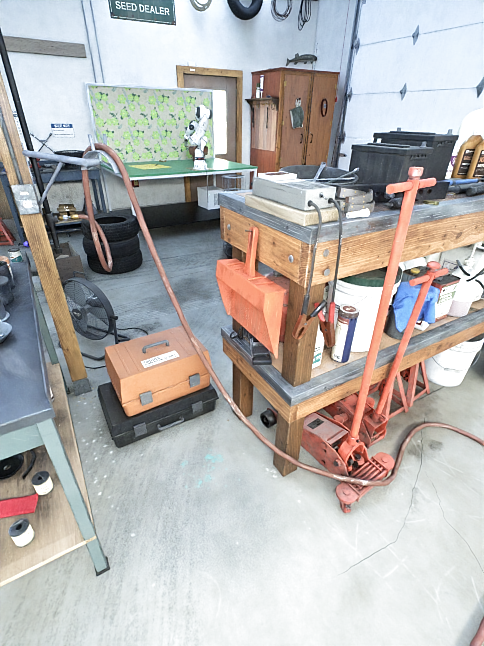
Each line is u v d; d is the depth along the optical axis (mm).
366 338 1566
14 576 1113
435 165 1546
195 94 5303
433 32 4348
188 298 3327
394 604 1260
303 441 1790
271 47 5681
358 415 1500
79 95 4713
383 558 1389
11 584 1299
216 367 2421
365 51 5184
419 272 1850
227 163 5264
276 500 1589
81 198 5279
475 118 1865
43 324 1911
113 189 5445
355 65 5381
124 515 1522
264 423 1969
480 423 2009
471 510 1564
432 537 1461
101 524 1488
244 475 1697
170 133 5354
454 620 1224
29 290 1483
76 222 4837
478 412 2084
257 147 6042
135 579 1315
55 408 1739
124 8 4543
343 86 5731
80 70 4602
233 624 1204
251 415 2037
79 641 1162
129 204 5666
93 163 1269
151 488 1633
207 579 1318
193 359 1839
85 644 1156
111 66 4746
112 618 1214
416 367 2074
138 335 2759
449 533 1476
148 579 1315
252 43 5509
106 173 5296
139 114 5016
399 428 1967
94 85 4567
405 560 1384
